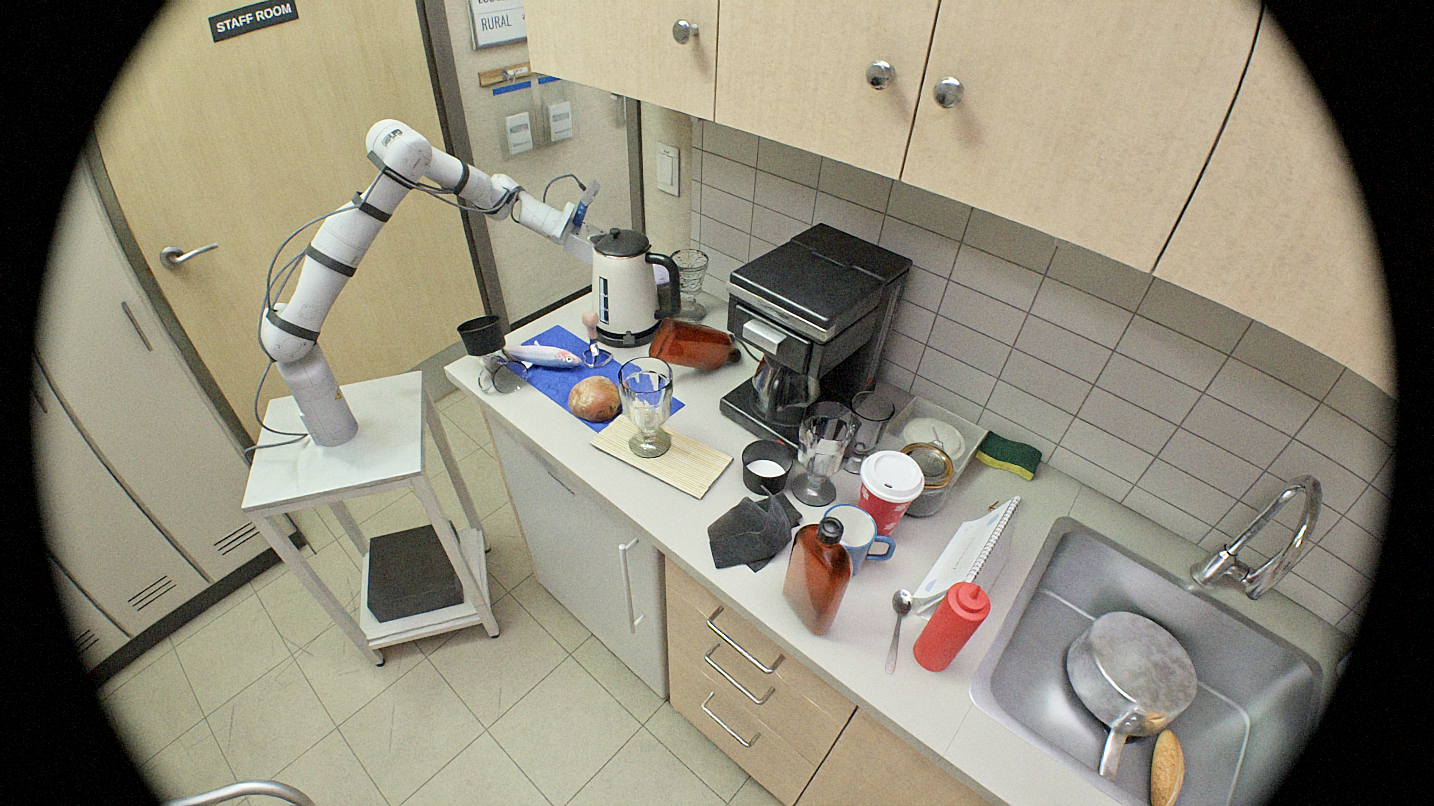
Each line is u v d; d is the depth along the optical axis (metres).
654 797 1.453
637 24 0.842
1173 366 0.867
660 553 1.113
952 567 0.866
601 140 2.649
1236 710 0.910
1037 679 0.969
